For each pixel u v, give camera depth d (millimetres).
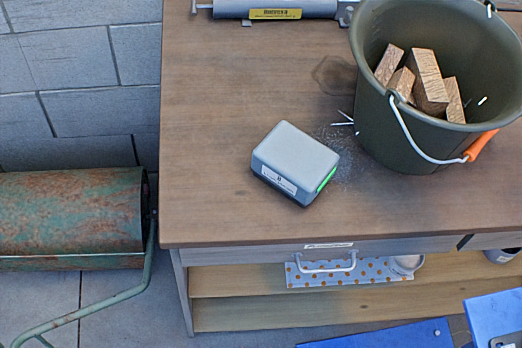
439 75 973
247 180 998
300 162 927
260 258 1071
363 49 937
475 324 863
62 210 1582
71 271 1827
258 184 995
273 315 1681
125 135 1784
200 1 1199
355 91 1013
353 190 994
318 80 1105
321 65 1123
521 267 1446
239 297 1704
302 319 1677
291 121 1058
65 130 1729
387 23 959
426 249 1088
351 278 1423
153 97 1612
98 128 1733
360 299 1710
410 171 993
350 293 1718
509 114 797
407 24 978
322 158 931
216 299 1699
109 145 1830
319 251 1056
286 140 945
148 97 1610
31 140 1769
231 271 1425
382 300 1709
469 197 995
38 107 1610
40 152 1838
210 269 1426
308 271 1042
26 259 1571
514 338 842
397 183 1004
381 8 916
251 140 1036
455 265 1446
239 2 1130
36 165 1911
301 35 1160
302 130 1049
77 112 1649
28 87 1525
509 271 1440
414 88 1009
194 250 1015
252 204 977
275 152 934
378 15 920
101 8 1278
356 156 1027
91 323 1749
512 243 1099
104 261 1642
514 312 872
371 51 990
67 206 1585
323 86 1099
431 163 954
